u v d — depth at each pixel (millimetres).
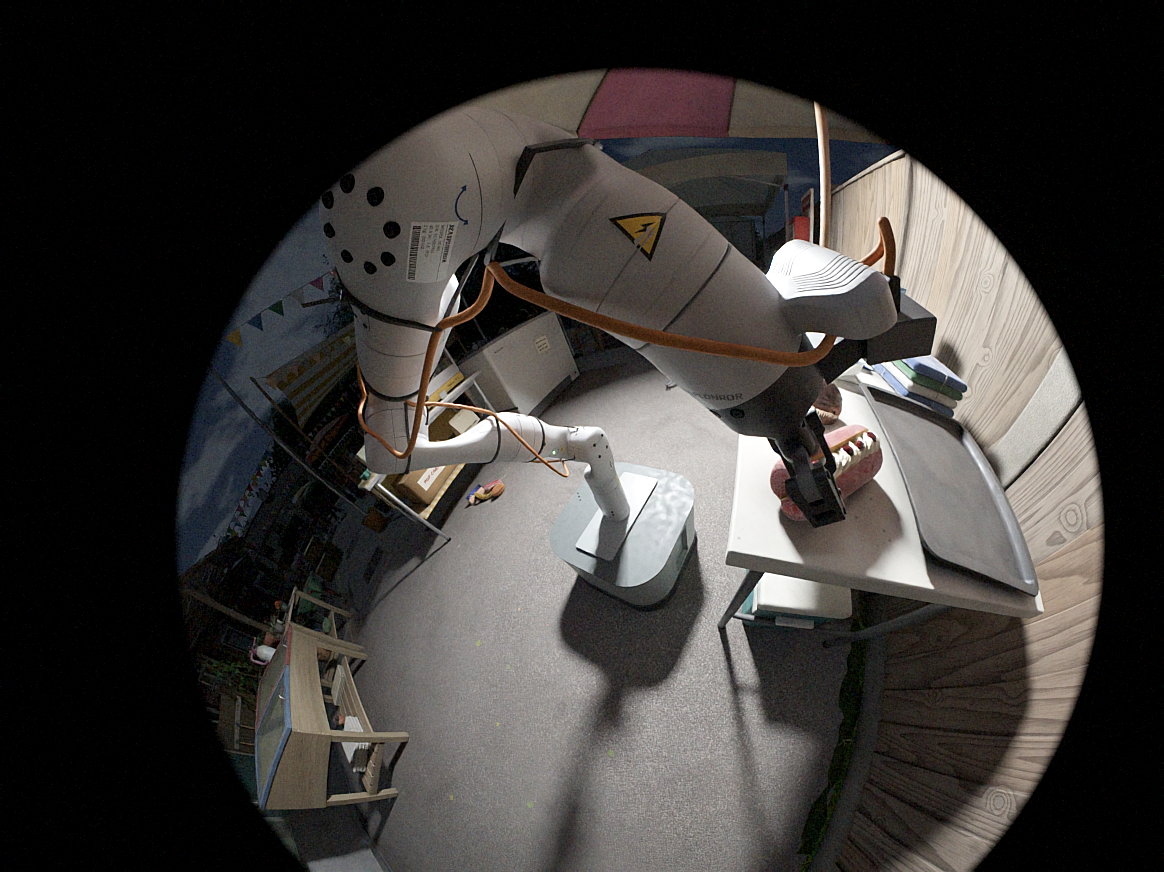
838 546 180
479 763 671
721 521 1039
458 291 61
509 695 832
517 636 971
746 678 703
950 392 175
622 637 881
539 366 1819
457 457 271
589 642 897
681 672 769
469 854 386
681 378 96
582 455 527
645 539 729
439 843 392
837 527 189
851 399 283
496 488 1508
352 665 1101
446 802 547
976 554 111
